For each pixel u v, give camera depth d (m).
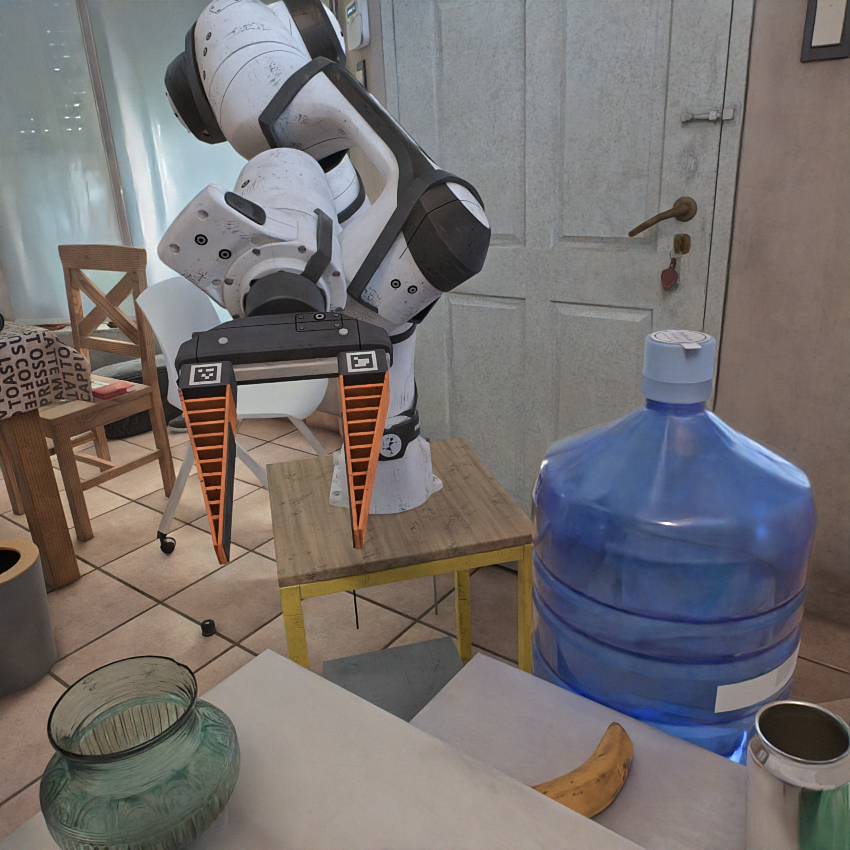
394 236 0.557
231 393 0.431
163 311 2.229
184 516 2.549
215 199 0.454
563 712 0.653
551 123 1.617
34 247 3.749
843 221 1.338
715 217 1.467
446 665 1.370
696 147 1.451
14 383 1.880
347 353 0.450
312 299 0.480
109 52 3.333
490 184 1.757
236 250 0.482
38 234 3.725
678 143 1.469
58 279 3.806
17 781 1.473
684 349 0.632
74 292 2.662
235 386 0.451
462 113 1.743
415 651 1.413
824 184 1.338
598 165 1.583
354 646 1.826
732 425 1.582
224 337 0.456
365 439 0.407
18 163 3.602
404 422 1.079
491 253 1.816
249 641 1.866
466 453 1.309
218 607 2.016
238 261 0.488
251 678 0.454
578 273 1.690
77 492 2.355
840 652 1.482
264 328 0.463
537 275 1.757
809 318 1.424
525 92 1.631
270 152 0.584
